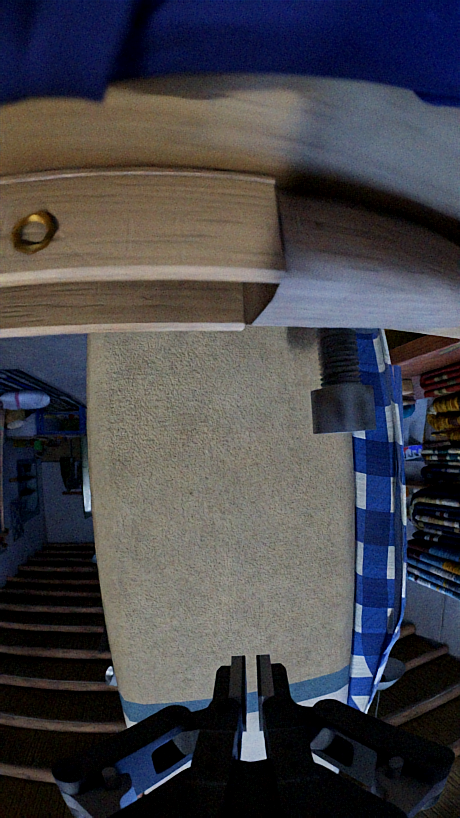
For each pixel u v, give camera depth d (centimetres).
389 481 47.0
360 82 5.2
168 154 7.5
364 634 45.8
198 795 5.8
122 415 35.2
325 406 16.1
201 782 6.4
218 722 9.9
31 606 395.8
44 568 561.5
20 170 7.0
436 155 7.1
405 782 6.1
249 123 6.6
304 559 37.0
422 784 5.8
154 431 35.6
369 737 8.1
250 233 7.9
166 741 9.1
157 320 11.2
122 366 35.8
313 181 8.7
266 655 14.9
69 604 443.7
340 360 16.5
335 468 39.0
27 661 280.9
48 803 110.1
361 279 8.7
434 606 292.5
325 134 6.9
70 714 210.8
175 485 35.4
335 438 39.4
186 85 5.4
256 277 8.0
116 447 34.7
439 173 7.8
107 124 6.2
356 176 8.4
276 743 8.2
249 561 35.8
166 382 36.5
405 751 7.0
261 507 36.8
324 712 10.0
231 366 38.0
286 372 39.2
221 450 36.7
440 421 63.8
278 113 6.3
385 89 5.3
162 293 11.3
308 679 35.1
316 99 5.8
